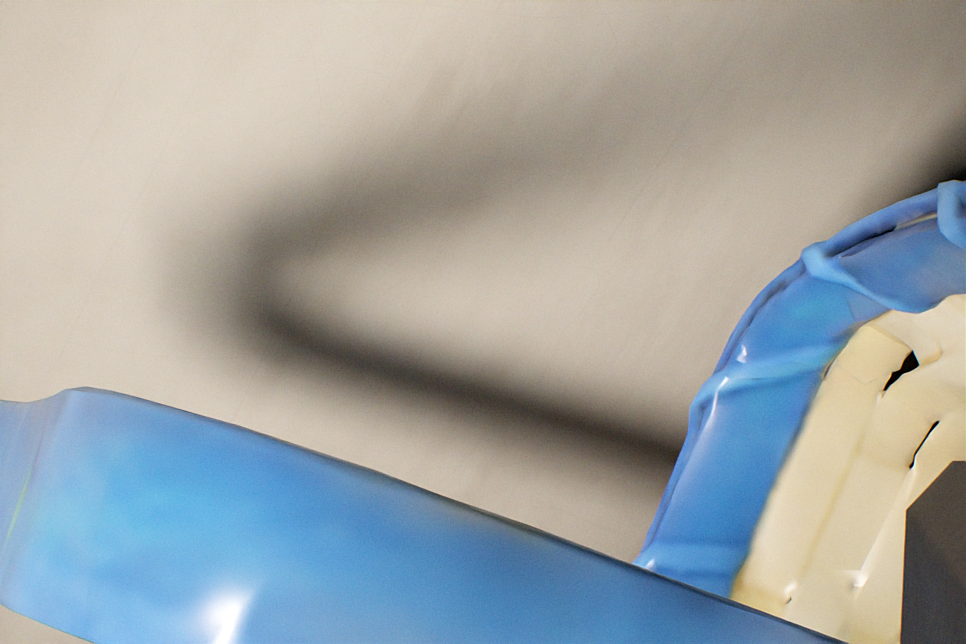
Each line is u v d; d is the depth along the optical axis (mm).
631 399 476
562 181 439
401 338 462
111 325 455
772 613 393
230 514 181
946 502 95
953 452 392
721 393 385
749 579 393
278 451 181
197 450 182
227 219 440
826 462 390
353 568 180
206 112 424
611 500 495
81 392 194
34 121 423
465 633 182
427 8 413
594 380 472
